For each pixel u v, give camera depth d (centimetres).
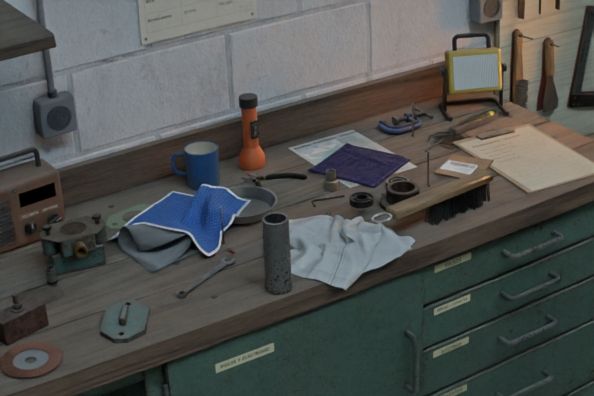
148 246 239.4
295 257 234.9
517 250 259.9
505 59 320.1
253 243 243.7
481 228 247.0
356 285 233.1
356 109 297.7
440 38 309.4
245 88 281.6
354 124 297.5
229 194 258.1
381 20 296.6
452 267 250.2
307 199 260.9
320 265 230.1
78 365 205.4
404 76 302.5
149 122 270.4
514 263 260.9
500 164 271.4
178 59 268.8
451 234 243.2
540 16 321.8
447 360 260.0
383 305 240.9
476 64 294.9
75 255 232.1
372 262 233.8
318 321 232.6
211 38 271.8
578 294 278.0
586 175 264.5
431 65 307.8
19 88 249.5
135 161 267.9
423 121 297.5
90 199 264.9
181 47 268.1
